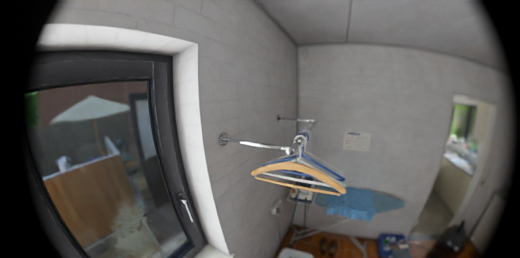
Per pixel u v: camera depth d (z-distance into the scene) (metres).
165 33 0.313
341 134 1.508
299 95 1.621
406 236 1.281
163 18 0.292
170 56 0.489
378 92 1.246
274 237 1.388
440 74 0.870
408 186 1.235
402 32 0.771
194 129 0.514
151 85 0.439
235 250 0.721
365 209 1.127
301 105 1.636
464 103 1.641
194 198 0.643
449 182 1.580
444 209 1.467
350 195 1.380
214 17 0.462
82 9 0.099
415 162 1.168
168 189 0.544
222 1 0.475
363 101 1.336
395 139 1.248
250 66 0.738
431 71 0.918
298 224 2.010
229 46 0.572
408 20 0.590
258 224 0.990
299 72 1.561
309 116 1.623
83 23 0.115
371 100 1.296
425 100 1.018
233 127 0.665
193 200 0.654
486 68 0.497
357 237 1.618
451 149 2.034
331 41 1.298
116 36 0.220
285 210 1.653
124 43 0.272
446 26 0.439
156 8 0.262
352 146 1.476
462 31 0.376
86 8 0.106
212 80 0.518
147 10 0.242
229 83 0.608
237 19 0.584
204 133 0.511
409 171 1.214
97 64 0.237
